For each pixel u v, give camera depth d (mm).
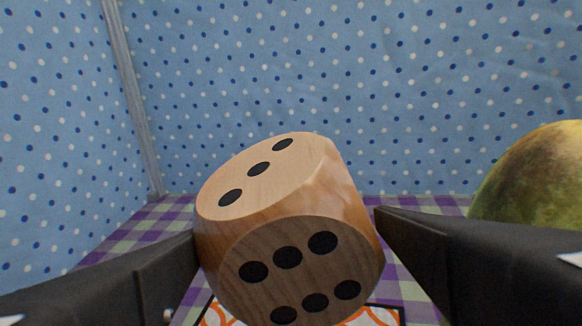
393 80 540
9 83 404
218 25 553
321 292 93
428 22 500
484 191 147
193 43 572
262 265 87
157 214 621
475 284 54
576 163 122
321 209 81
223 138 632
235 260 85
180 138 648
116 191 584
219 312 380
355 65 541
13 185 406
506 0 473
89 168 524
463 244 57
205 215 92
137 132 637
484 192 147
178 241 88
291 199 82
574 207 117
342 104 568
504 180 138
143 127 633
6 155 398
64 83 481
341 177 88
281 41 546
